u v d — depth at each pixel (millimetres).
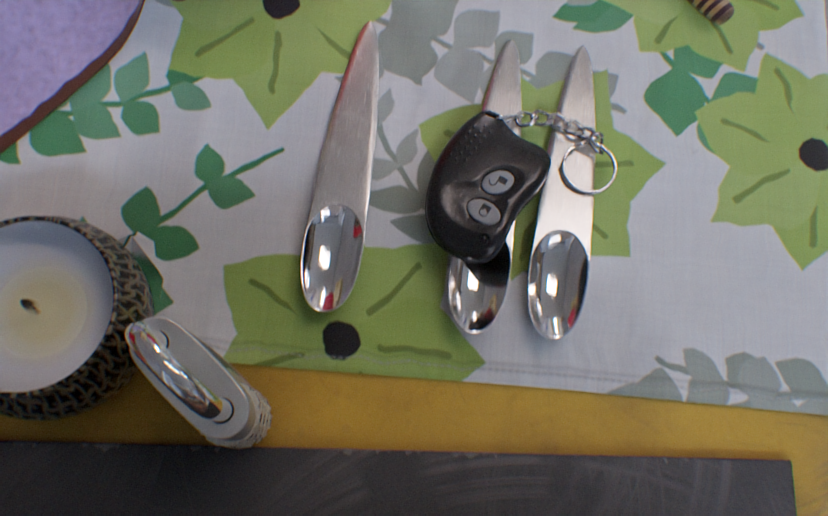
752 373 362
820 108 395
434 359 360
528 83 396
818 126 393
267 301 365
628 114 394
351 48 399
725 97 397
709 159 388
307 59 397
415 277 369
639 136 391
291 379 357
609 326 366
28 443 342
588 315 367
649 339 365
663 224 379
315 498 339
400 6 406
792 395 359
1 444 341
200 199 376
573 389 358
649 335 365
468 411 355
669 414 357
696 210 382
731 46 405
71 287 332
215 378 297
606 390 358
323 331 362
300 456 343
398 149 386
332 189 372
